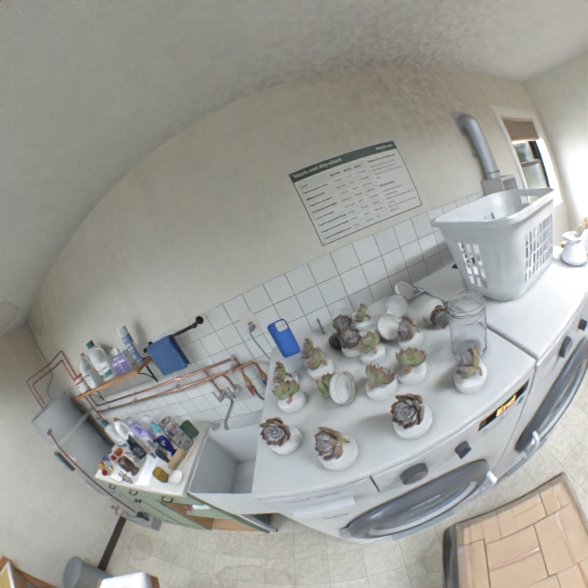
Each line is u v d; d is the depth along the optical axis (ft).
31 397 2.739
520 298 1.430
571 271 1.037
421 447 0.966
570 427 1.357
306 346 2.361
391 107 2.561
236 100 2.492
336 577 1.609
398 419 1.148
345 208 3.069
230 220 3.083
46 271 2.931
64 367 3.857
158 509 2.913
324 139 2.771
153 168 2.758
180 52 1.015
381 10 0.831
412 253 3.272
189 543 2.775
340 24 1.165
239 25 0.938
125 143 1.983
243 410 4.030
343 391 1.683
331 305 3.472
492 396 0.935
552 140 2.062
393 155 2.824
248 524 2.897
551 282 1.214
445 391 1.234
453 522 1.779
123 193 2.824
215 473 3.181
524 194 1.657
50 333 3.544
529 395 0.976
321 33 1.339
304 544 2.647
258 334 3.574
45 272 2.915
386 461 1.001
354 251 3.254
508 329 1.277
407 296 2.655
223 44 1.169
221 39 1.074
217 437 3.768
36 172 0.958
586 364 0.907
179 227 3.071
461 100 2.348
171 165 2.776
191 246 3.162
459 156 2.764
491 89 2.070
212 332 3.556
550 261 1.386
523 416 1.068
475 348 1.099
